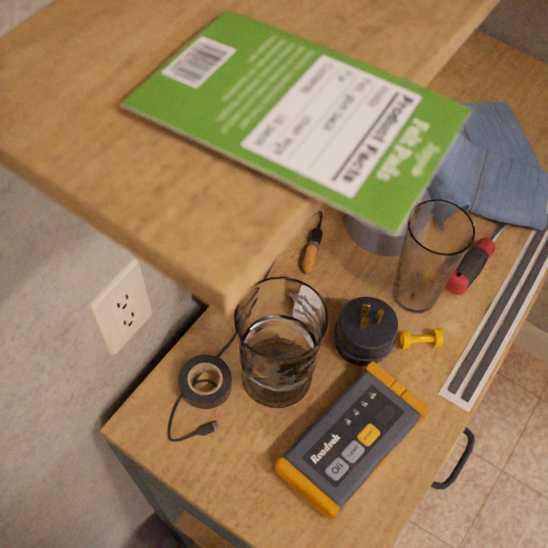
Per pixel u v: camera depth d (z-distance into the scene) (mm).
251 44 342
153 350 809
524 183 930
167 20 366
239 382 778
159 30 360
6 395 568
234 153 299
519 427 1681
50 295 552
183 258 276
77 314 608
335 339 788
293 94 321
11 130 315
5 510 675
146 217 287
